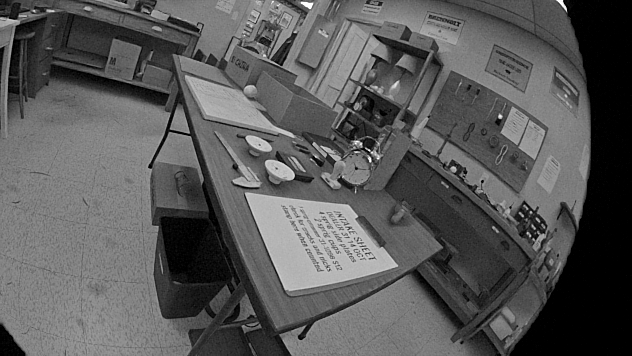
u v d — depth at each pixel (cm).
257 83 124.1
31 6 108.5
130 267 88.2
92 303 62.8
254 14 794.8
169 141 200.9
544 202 97.8
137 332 63.3
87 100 189.3
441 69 210.8
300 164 66.4
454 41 199.9
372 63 292.9
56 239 75.4
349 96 423.6
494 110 157.3
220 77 128.9
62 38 205.9
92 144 145.1
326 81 386.7
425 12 232.4
